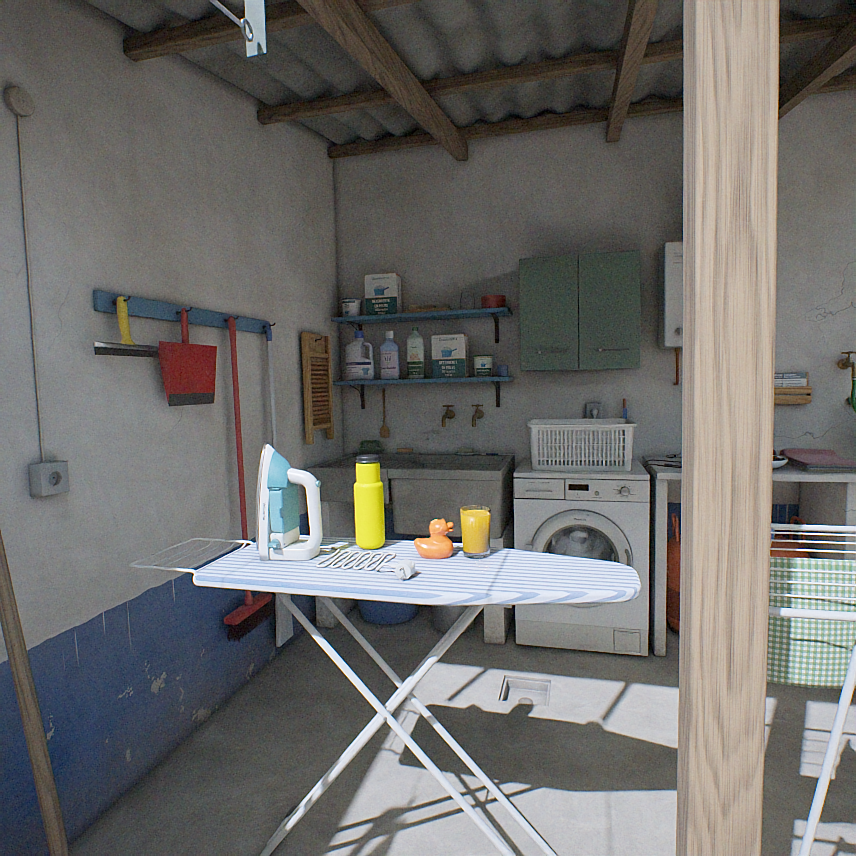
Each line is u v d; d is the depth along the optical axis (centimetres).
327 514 285.7
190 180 205.3
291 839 154.9
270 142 259.3
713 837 71.9
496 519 261.4
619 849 148.7
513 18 184.9
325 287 315.8
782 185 269.4
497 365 294.8
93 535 163.3
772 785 170.1
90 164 162.6
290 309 277.1
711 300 66.9
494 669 244.8
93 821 161.8
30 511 144.3
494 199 305.2
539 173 298.0
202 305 211.8
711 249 66.5
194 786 176.5
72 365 156.8
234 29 164.1
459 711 214.1
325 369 306.5
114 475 171.0
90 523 162.3
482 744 194.1
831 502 241.7
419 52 205.0
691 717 71.6
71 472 156.3
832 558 240.8
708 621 69.9
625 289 265.6
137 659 179.2
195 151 208.0
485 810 163.9
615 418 298.2
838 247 265.5
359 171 323.5
